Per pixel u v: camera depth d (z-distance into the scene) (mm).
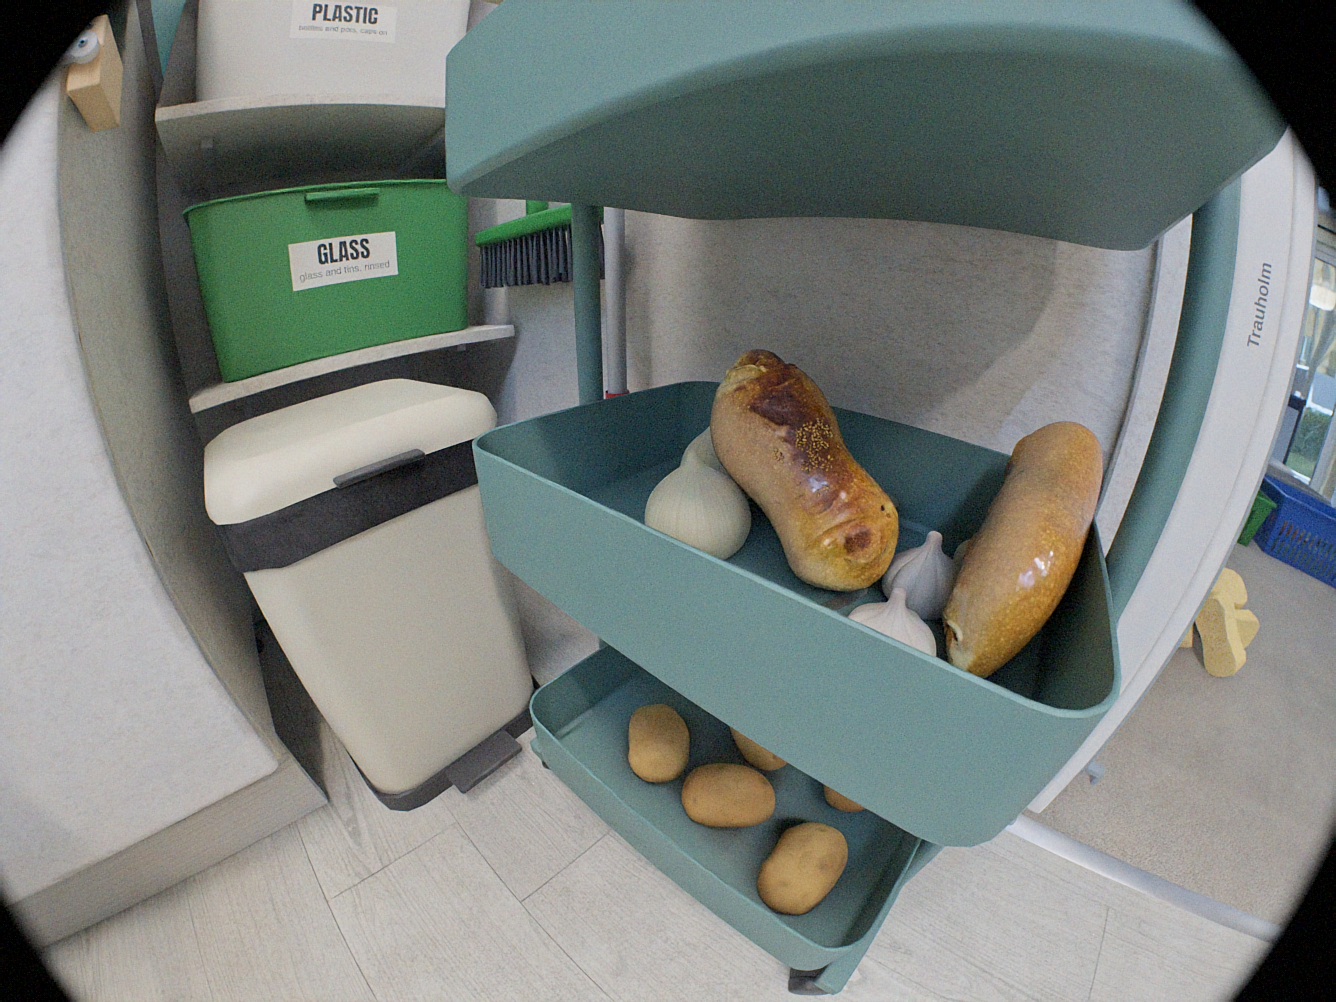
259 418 409
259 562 291
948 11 52
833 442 273
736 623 174
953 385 319
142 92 221
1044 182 121
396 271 542
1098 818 386
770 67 89
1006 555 184
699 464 300
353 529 345
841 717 152
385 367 837
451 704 494
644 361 546
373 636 392
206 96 254
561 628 805
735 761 462
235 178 460
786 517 279
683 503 290
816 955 234
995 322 277
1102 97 51
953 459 321
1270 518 872
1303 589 666
